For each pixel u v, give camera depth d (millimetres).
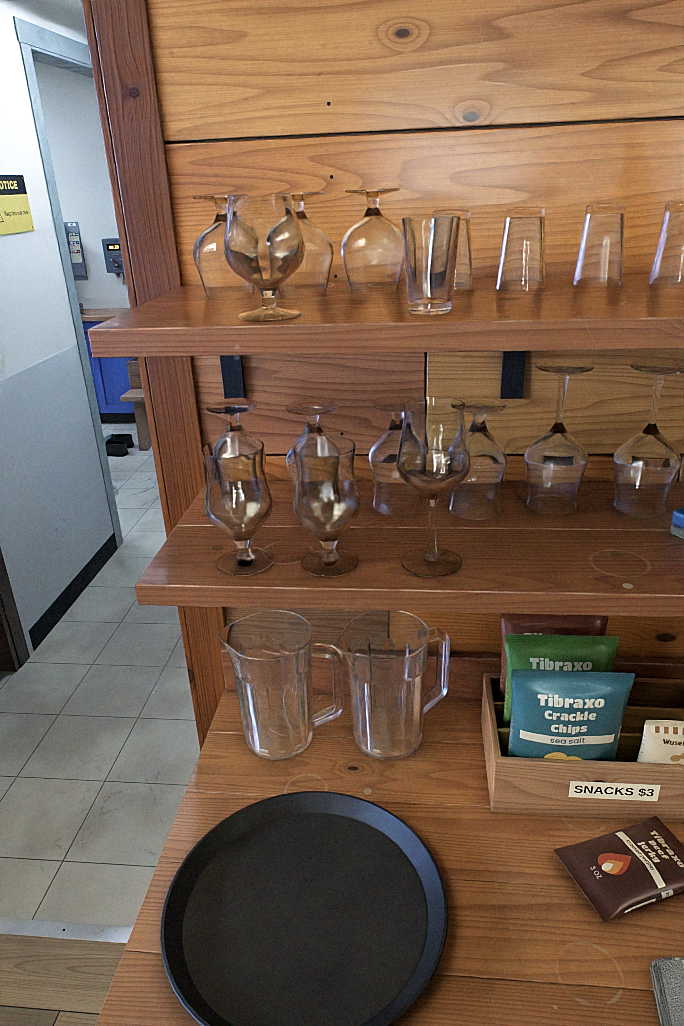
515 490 1065
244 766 1138
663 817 1007
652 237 939
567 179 920
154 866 2049
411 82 891
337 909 904
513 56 869
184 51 901
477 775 1102
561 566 855
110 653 2999
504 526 958
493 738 1033
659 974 806
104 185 5481
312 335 708
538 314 706
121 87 919
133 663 2929
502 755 1072
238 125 931
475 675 1237
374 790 1083
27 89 2958
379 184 944
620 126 889
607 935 864
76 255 5695
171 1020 795
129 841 2131
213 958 852
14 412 2879
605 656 1020
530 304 761
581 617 1077
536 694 959
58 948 1838
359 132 926
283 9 872
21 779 2373
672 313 683
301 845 993
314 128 923
